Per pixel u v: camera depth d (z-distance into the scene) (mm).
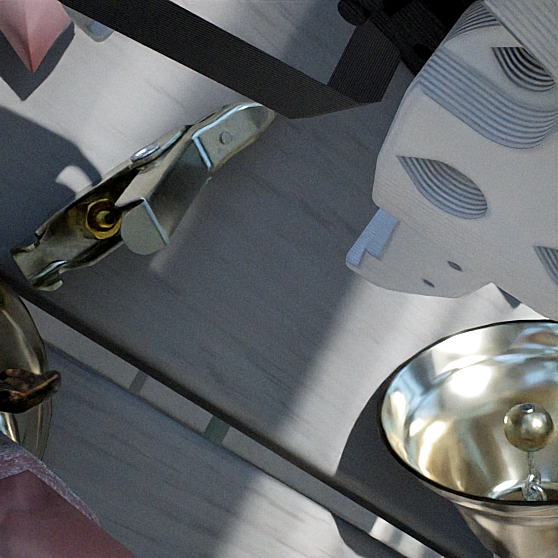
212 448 178
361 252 127
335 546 197
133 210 136
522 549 180
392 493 205
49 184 154
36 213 153
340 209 190
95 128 158
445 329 210
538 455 207
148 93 163
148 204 137
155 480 170
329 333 191
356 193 192
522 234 55
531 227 54
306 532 192
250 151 176
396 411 194
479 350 208
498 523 175
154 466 170
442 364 206
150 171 148
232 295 177
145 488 169
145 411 168
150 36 68
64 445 160
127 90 161
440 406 202
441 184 59
